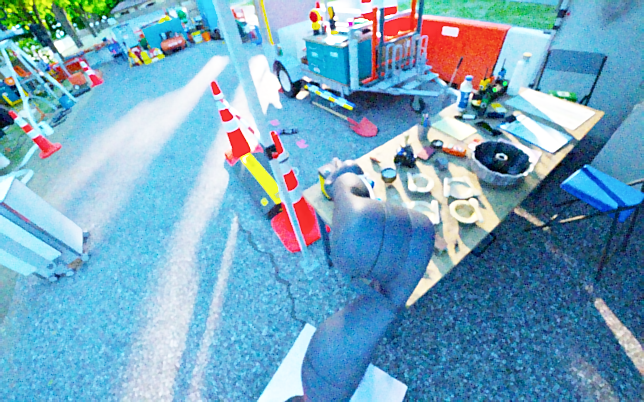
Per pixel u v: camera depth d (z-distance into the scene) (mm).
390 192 1119
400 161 1214
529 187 1000
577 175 1359
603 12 1616
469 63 2925
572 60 1780
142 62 8426
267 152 999
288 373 714
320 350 308
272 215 2133
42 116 5964
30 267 1783
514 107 1422
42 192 3247
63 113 5879
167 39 8070
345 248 238
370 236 233
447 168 1162
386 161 1269
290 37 3297
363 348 282
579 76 1948
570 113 1294
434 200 1045
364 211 244
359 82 2772
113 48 9249
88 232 2385
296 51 3341
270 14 3757
